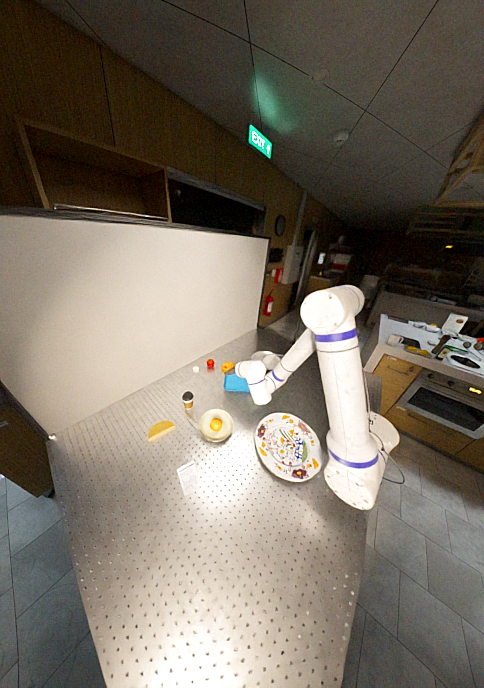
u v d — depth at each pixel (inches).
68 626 26.19
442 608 29.45
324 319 17.83
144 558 19.46
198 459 30.19
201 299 48.24
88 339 30.63
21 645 23.81
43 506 40.57
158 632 14.93
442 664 24.22
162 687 12.37
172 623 15.51
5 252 19.80
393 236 242.58
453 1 20.57
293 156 72.49
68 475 26.17
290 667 13.56
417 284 227.56
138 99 38.45
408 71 31.17
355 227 253.19
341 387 19.20
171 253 36.68
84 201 38.38
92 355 32.10
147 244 32.37
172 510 23.81
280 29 27.11
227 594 17.52
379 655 25.29
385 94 37.44
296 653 14.25
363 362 71.30
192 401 38.23
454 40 24.67
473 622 27.68
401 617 28.86
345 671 24.07
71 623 26.53
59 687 21.40
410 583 32.80
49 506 40.75
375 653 25.49
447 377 49.26
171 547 20.53
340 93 39.12
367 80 34.70
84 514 22.37
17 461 32.78
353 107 42.85
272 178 86.07
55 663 22.95
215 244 44.75
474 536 38.97
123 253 29.92
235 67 35.12
